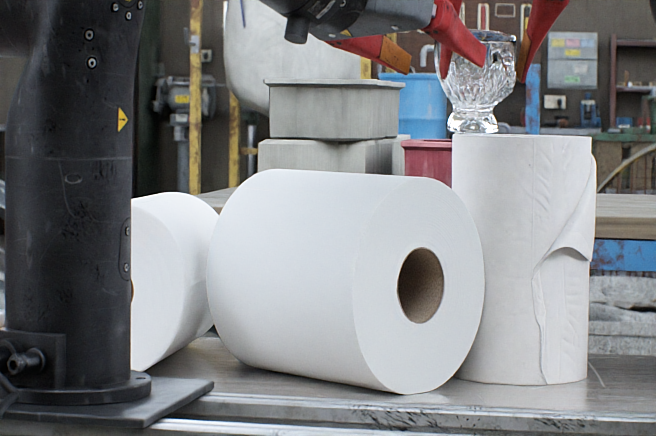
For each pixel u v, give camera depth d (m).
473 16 14.511
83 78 1.266
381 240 1.556
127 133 1.302
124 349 1.305
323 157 2.091
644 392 1.614
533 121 10.637
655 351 6.747
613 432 1.284
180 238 1.667
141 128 14.482
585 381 1.677
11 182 1.287
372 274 1.550
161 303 1.651
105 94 1.277
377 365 1.559
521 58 1.564
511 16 14.457
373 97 2.121
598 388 1.635
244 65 11.552
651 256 1.907
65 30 1.257
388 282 1.564
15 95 1.283
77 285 1.273
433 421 1.311
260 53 11.503
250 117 14.564
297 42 1.418
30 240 1.275
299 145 2.088
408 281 1.647
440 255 1.610
